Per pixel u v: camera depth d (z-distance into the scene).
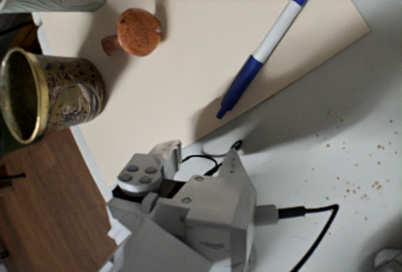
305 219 0.199
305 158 0.201
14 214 1.618
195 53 0.231
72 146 1.304
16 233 1.640
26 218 1.543
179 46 0.237
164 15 0.242
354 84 0.192
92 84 0.246
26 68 0.231
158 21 0.240
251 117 0.216
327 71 0.198
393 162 0.179
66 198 1.340
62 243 1.387
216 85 0.225
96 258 1.274
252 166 0.215
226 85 0.222
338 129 0.194
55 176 1.369
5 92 0.215
